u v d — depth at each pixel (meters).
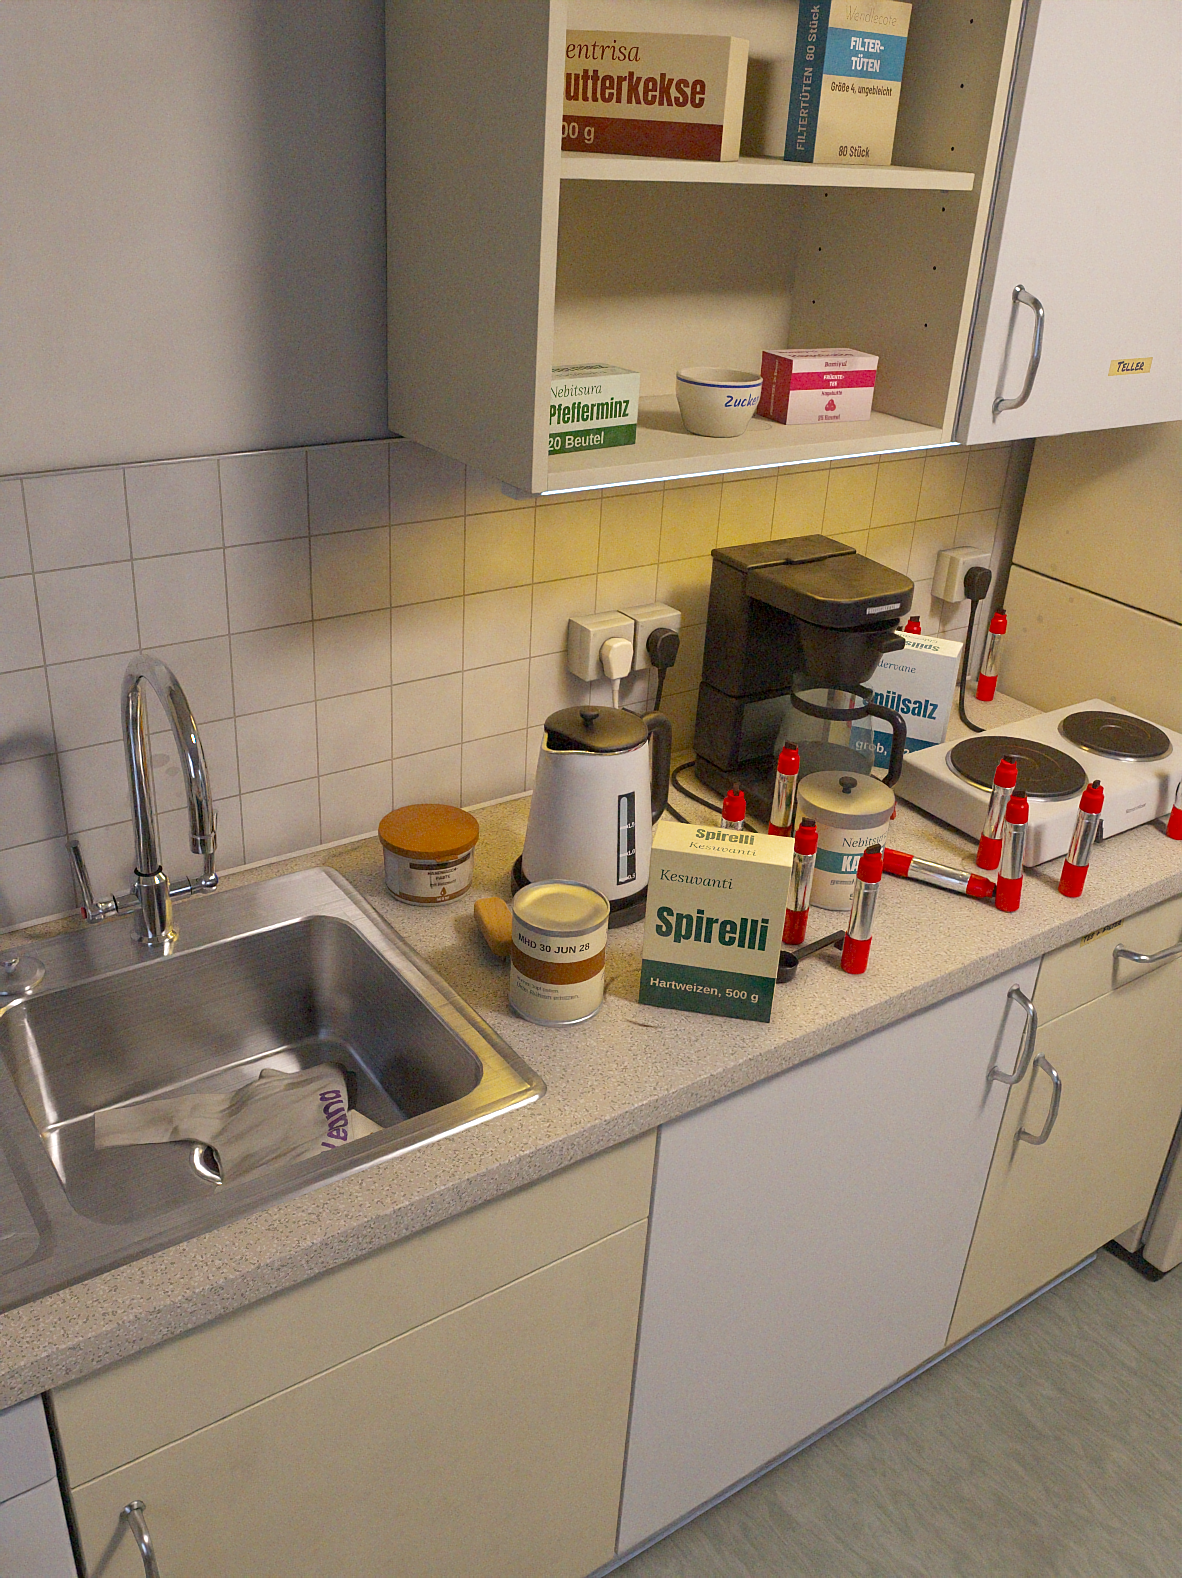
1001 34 1.422
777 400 1.577
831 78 1.421
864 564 1.768
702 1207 1.462
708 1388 1.630
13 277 1.244
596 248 1.563
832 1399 1.839
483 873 1.660
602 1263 1.397
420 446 1.547
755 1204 1.522
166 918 1.478
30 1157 1.179
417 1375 1.296
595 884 1.545
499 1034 1.377
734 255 1.678
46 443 1.320
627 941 1.543
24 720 1.409
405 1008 1.455
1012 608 2.247
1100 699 2.143
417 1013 1.433
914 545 2.107
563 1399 1.458
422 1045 1.434
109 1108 1.477
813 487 1.932
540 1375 1.414
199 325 1.359
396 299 1.443
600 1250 1.386
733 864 1.343
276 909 1.558
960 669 2.303
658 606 1.832
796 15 1.590
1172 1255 2.264
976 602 2.145
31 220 1.233
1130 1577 1.833
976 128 1.474
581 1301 1.403
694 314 1.679
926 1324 1.915
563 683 1.811
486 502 1.628
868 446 1.544
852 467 1.961
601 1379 1.485
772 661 1.813
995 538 2.217
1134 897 1.712
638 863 1.564
